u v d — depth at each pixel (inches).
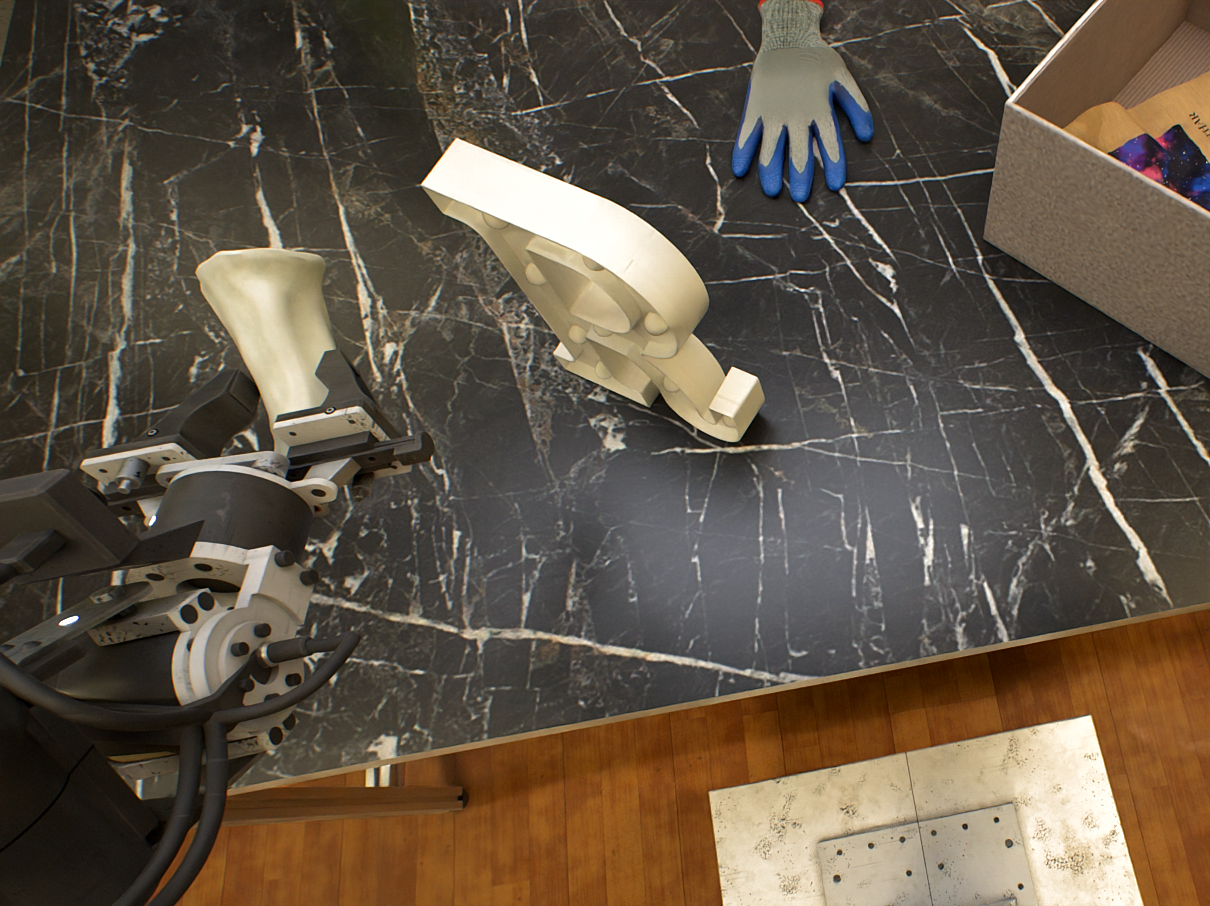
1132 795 51.16
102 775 10.77
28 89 31.23
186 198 29.37
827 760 52.30
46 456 26.03
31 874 9.56
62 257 28.60
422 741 22.78
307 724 23.01
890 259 27.80
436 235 28.60
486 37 31.72
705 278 27.72
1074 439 25.41
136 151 30.14
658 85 30.69
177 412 15.81
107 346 27.35
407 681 23.35
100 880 10.23
